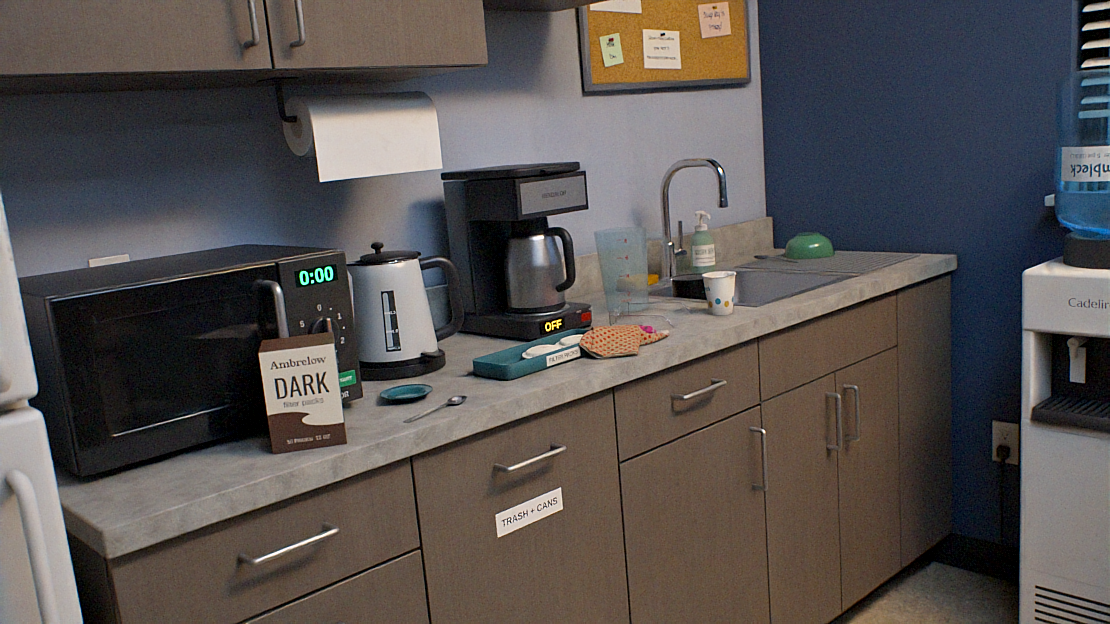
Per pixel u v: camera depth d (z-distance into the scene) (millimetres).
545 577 1714
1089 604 2220
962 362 2723
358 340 1823
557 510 1720
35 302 1332
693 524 1992
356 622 1451
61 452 1382
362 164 1818
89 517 1219
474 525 1592
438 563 1548
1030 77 2451
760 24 2983
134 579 1220
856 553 2461
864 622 2587
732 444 2060
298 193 1987
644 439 1865
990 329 2648
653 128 2704
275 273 1502
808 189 2972
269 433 1519
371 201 2106
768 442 2151
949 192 2658
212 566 1289
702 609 2037
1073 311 2123
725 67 2868
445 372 1819
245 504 1295
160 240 1805
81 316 1315
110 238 1744
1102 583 2189
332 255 1567
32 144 1645
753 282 2677
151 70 1440
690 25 2745
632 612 1883
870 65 2752
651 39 2638
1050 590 2279
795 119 2958
